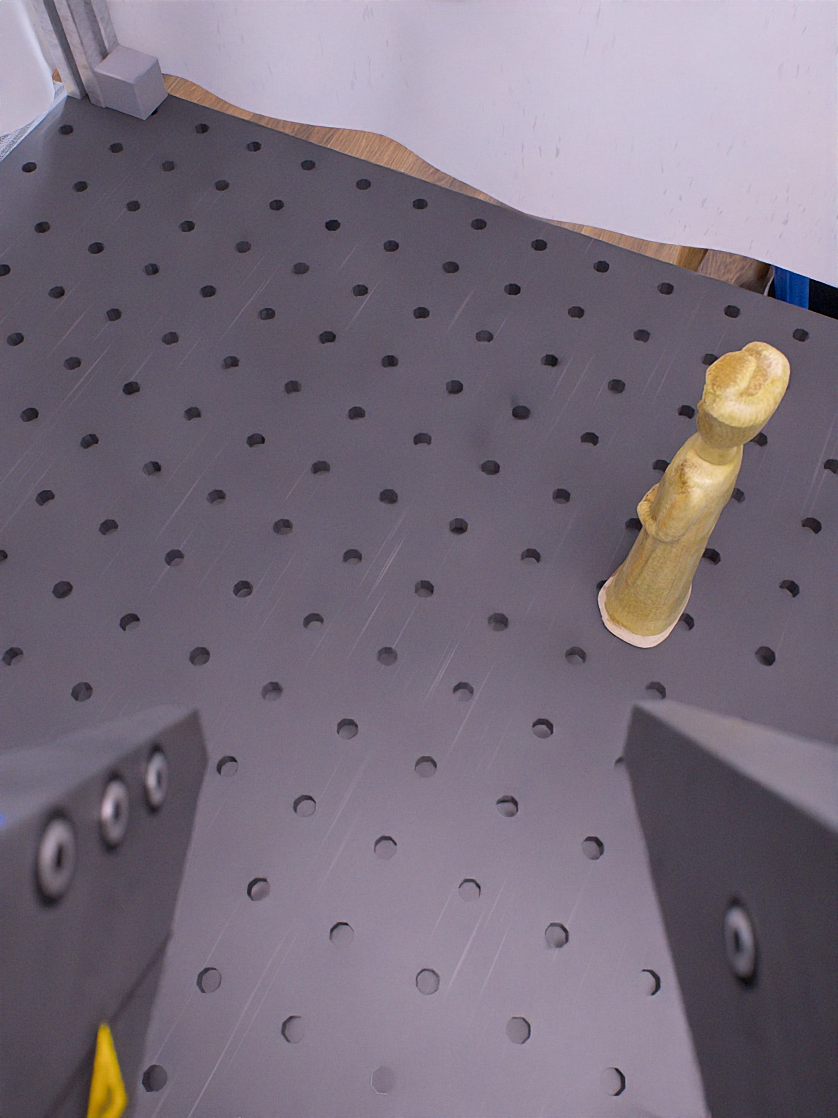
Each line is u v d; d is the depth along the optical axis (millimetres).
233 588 592
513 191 728
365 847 518
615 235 1847
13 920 69
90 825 86
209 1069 470
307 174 761
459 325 687
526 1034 486
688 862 103
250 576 595
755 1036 83
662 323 685
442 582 592
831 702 553
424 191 750
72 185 758
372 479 627
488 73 659
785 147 629
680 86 610
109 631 579
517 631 576
